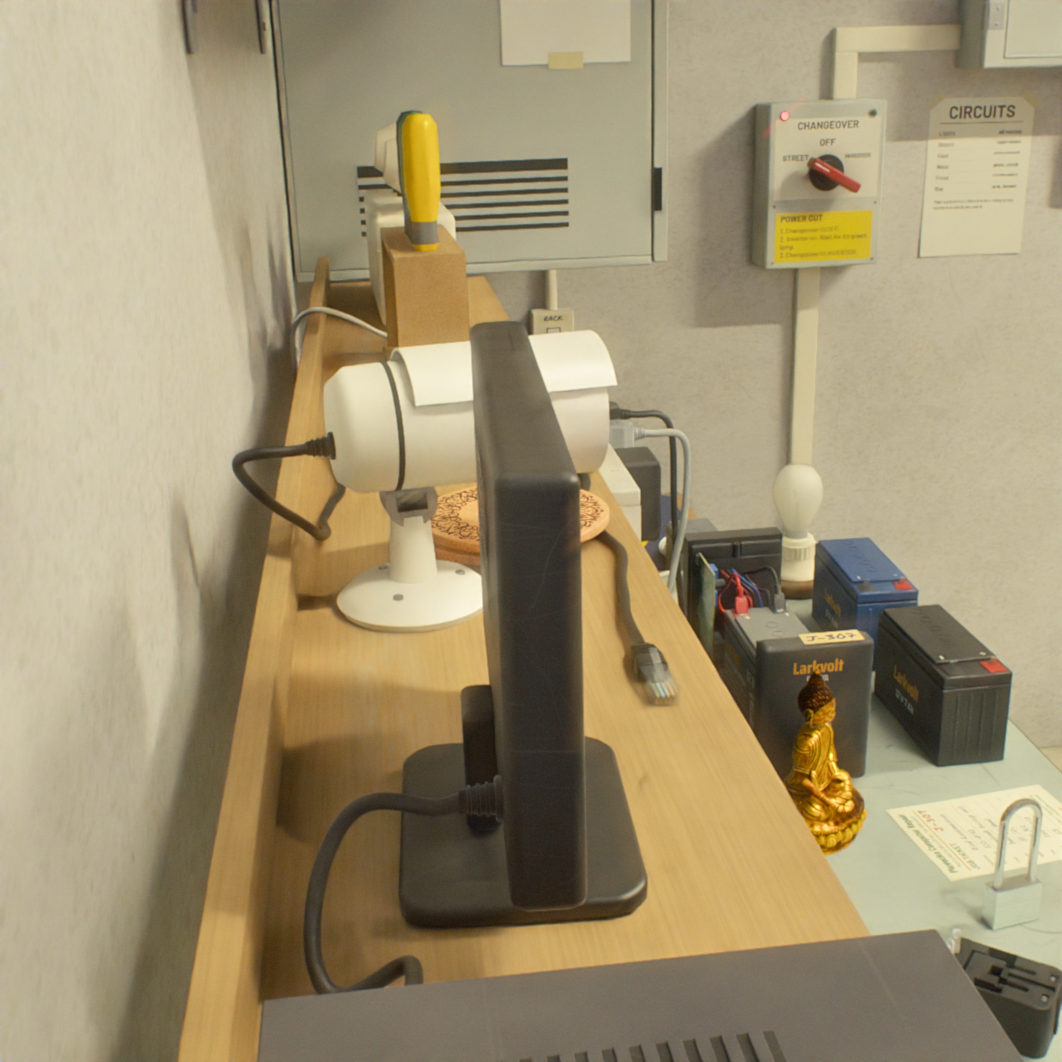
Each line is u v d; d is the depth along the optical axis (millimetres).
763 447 2453
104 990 378
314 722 510
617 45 1514
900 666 1258
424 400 558
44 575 346
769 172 2200
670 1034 278
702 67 2211
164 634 520
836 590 1415
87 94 444
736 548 1359
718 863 415
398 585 603
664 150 1561
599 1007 287
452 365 568
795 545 1568
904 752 1222
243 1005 329
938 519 2548
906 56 2247
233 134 949
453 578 612
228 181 890
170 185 621
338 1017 286
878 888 1028
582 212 1574
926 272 2379
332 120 1504
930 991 288
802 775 1067
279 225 1384
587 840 415
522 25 1494
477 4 1482
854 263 2270
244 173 1016
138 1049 418
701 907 394
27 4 370
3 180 333
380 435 558
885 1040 275
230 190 900
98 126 459
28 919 309
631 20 1508
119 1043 392
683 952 374
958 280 2392
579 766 323
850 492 2506
